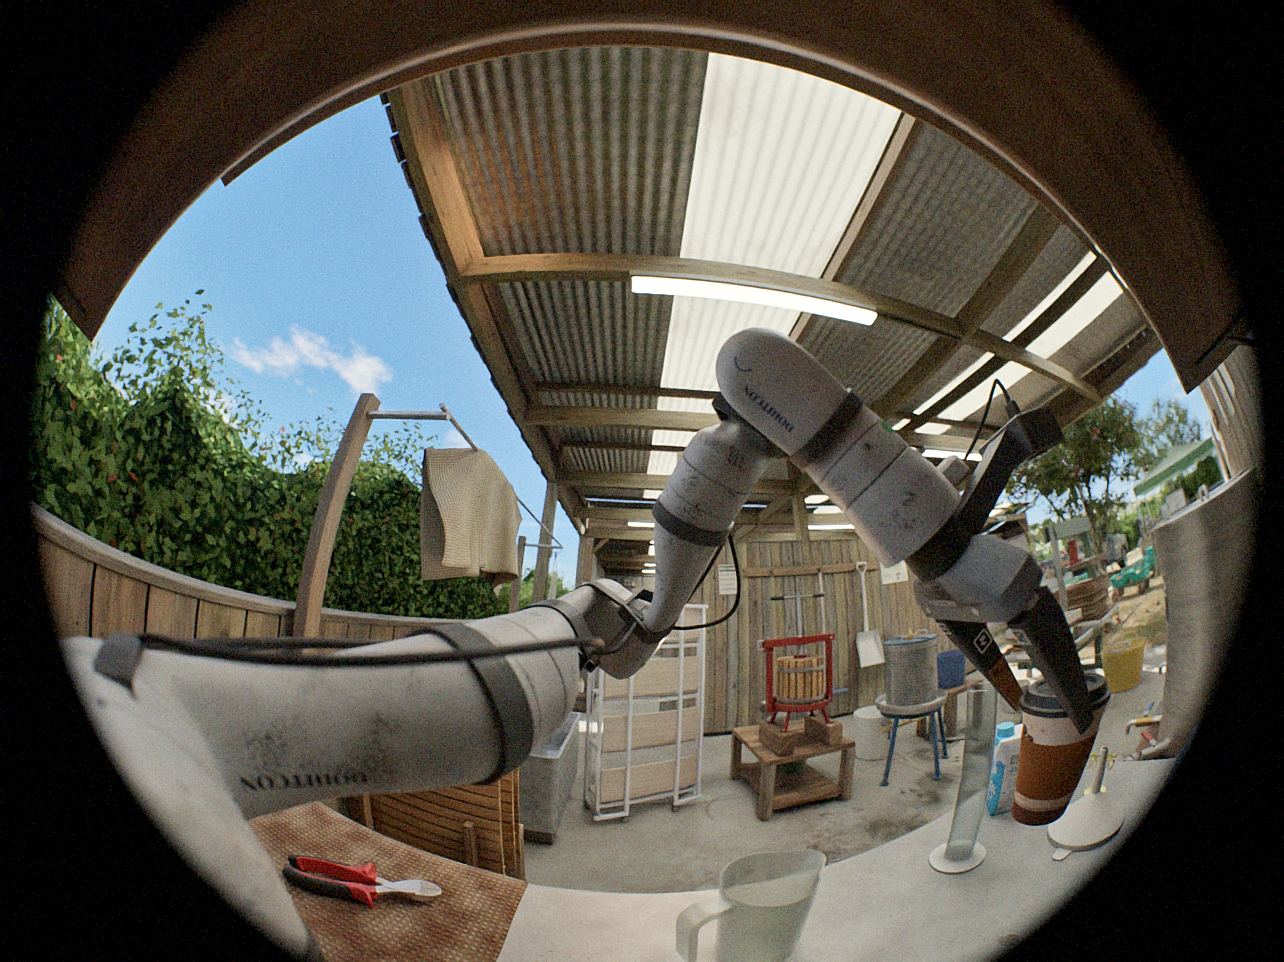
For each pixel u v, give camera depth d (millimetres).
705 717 2648
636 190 1333
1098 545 1932
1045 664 87
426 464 897
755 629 3047
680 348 2426
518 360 2327
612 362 2637
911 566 186
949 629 189
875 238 1377
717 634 3022
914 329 1953
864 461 196
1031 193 206
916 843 177
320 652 579
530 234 1547
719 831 1065
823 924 99
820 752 1295
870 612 3108
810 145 1008
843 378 2621
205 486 646
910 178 1004
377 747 83
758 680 2815
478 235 1519
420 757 94
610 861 829
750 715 2653
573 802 1339
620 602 335
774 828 1023
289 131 168
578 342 2413
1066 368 1785
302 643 100
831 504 6389
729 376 245
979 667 165
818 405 215
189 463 617
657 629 307
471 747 110
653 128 1036
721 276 1383
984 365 1969
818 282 1437
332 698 82
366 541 1831
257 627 398
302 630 490
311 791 53
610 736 1386
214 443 754
